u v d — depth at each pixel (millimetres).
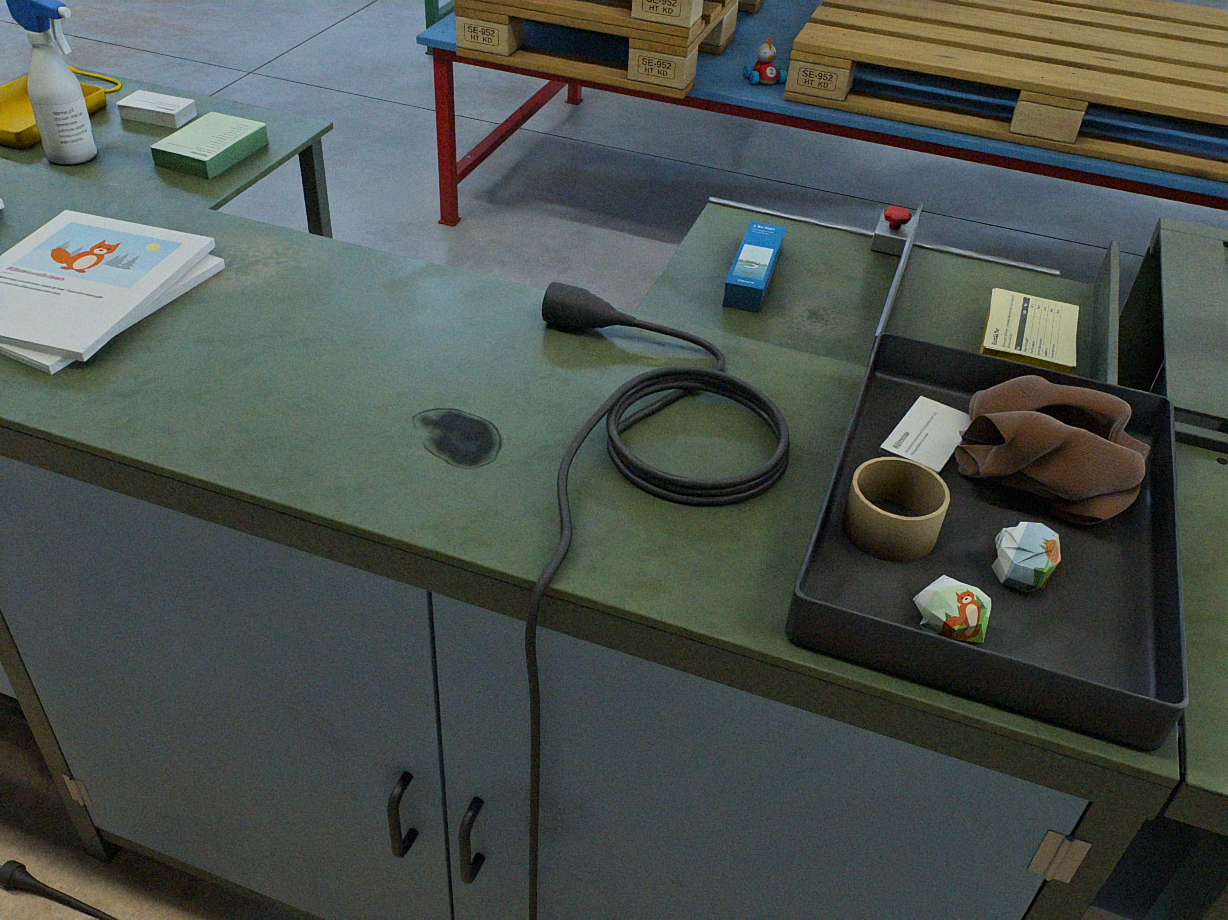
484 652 1032
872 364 1125
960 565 969
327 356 1165
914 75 2870
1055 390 1039
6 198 1388
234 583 1109
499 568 942
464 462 1045
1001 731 847
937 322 1470
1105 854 906
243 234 1351
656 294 1487
